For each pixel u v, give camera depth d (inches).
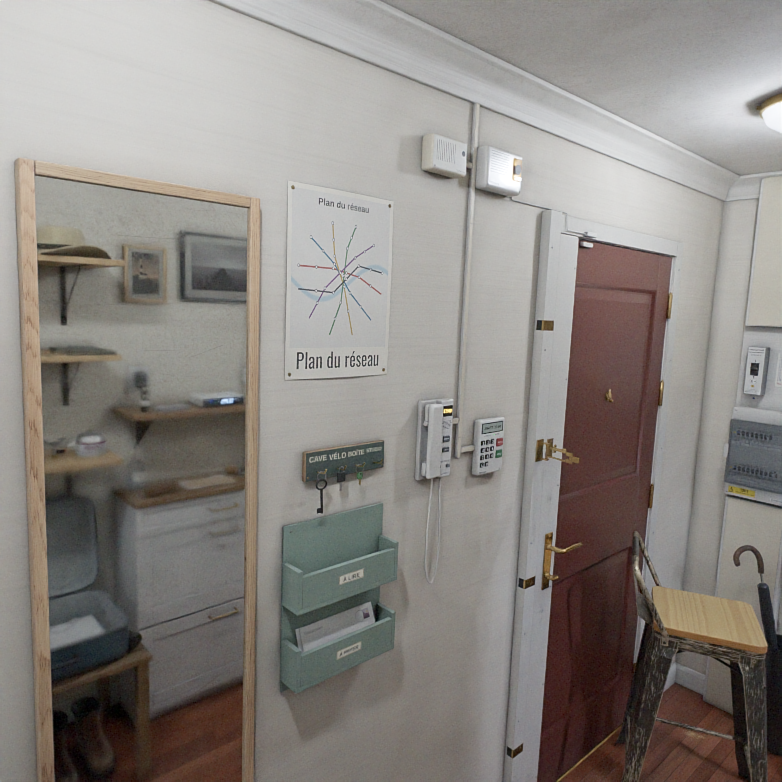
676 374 106.42
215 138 46.05
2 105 36.94
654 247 94.29
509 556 78.84
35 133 38.25
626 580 103.85
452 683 73.96
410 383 63.02
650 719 84.53
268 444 52.43
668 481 109.62
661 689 83.88
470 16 52.70
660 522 109.43
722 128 80.53
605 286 86.99
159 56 42.65
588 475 90.35
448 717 74.24
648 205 92.38
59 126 39.08
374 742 65.92
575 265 78.84
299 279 52.39
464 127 63.81
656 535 108.95
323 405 55.87
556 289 76.63
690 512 118.38
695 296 107.82
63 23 38.55
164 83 43.09
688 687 120.41
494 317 70.92
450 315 65.85
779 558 105.69
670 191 96.64
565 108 72.07
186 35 43.71
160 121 43.22
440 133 61.61
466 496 71.43
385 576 60.02
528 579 80.05
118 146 41.57
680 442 111.11
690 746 104.03
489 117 66.21
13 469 39.67
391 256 59.06
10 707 41.27
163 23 42.56
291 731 57.97
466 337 67.35
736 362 111.17
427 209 61.67
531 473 77.95
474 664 76.53
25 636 41.36
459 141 61.33
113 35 40.54
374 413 60.18
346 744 63.10
